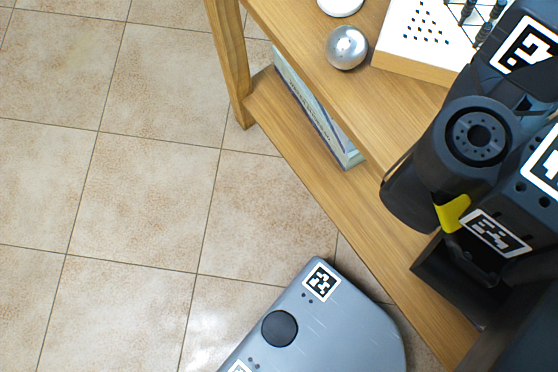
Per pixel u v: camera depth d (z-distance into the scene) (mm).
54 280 1236
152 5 1422
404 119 507
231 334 1194
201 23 1404
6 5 1434
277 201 1272
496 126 240
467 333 1013
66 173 1304
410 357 1171
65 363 1187
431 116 507
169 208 1274
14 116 1347
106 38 1399
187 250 1246
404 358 1021
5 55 1394
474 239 265
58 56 1389
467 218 252
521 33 270
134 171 1301
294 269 1228
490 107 243
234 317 1203
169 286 1225
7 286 1235
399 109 509
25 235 1266
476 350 230
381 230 1069
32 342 1200
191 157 1307
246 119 1263
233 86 1078
